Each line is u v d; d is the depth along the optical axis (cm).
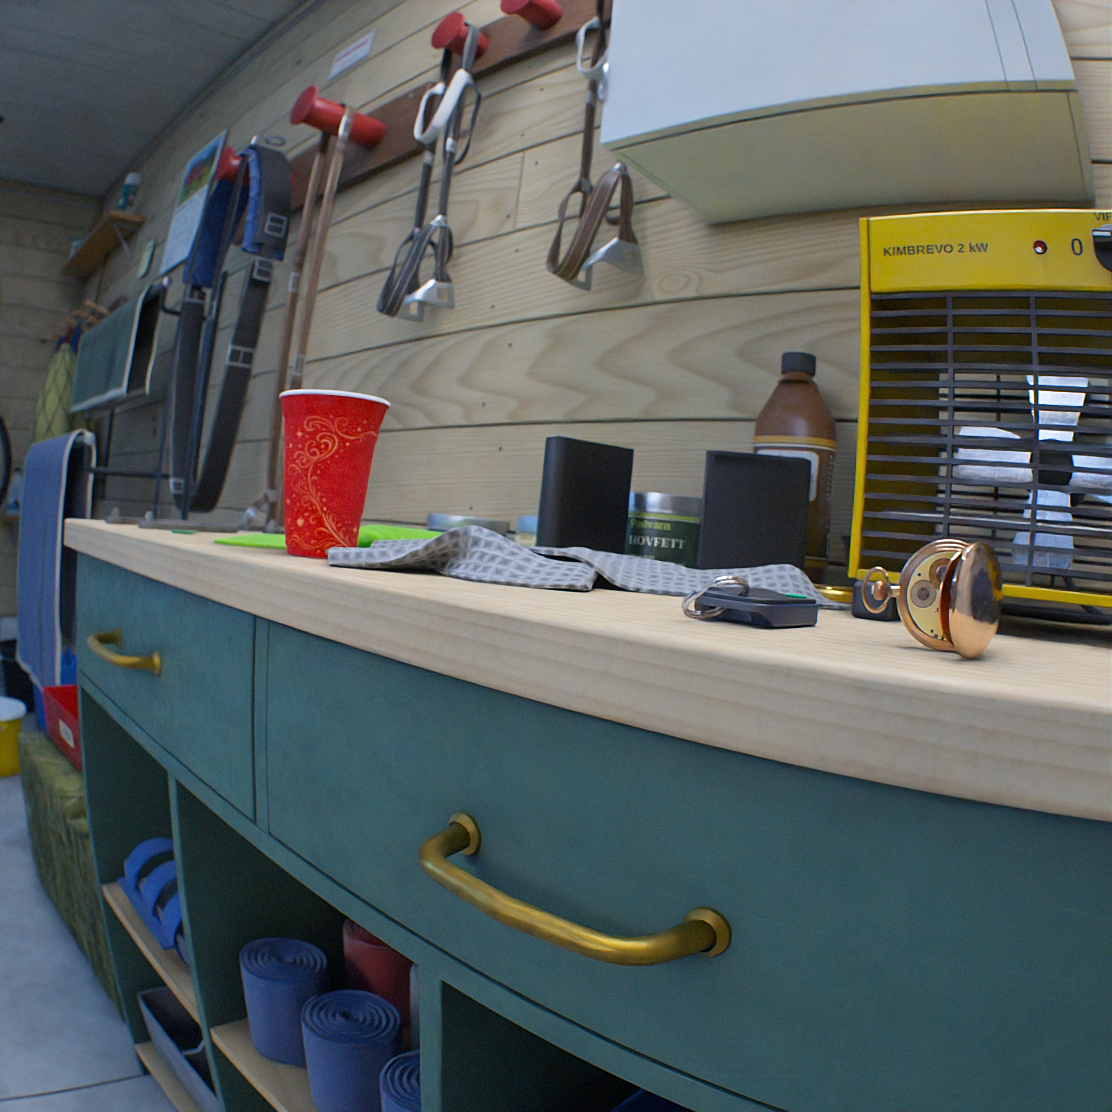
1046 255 32.3
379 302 105.8
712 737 23.9
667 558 70.7
